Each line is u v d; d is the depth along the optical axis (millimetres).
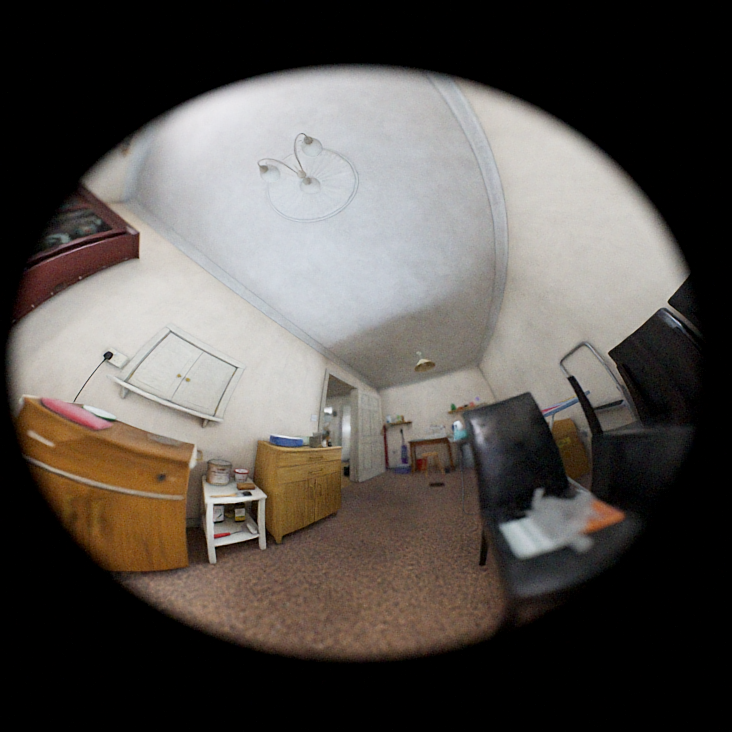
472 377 2366
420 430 2394
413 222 545
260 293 1115
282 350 1400
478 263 736
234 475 474
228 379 787
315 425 1394
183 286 465
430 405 2607
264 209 369
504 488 177
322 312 1442
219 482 306
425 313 1422
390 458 2311
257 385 1003
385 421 2956
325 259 885
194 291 566
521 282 556
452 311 1343
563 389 392
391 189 310
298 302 1292
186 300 513
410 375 2944
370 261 913
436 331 1683
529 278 446
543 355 618
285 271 944
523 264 415
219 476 330
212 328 735
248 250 663
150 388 259
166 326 383
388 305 1358
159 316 330
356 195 373
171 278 348
